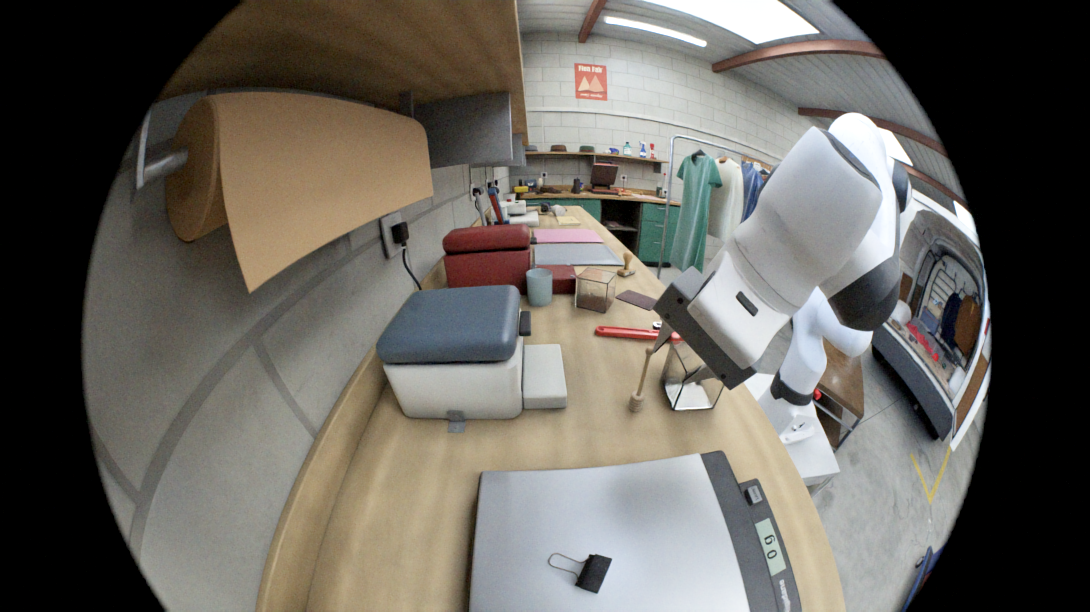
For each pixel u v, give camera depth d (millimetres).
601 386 455
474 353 332
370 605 177
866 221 77
